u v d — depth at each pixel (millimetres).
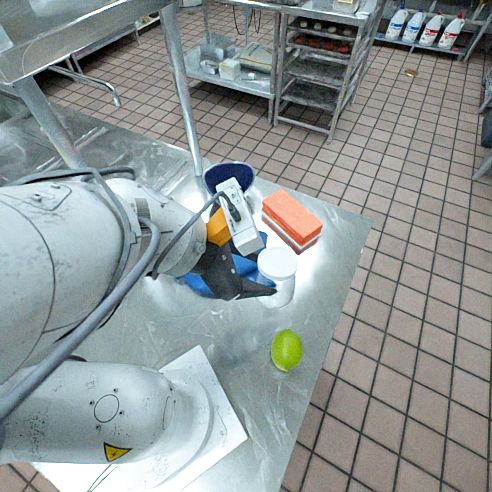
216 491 420
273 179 2081
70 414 225
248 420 471
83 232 133
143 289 611
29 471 1128
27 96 353
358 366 1338
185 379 425
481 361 1345
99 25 376
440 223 1829
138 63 3211
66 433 221
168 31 519
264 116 2559
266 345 540
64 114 999
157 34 3688
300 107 2641
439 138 2343
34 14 363
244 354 531
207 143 2339
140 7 419
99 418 223
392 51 3313
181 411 320
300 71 2101
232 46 2630
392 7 3179
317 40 1871
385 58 3209
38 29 333
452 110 2582
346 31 1756
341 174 2104
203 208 239
